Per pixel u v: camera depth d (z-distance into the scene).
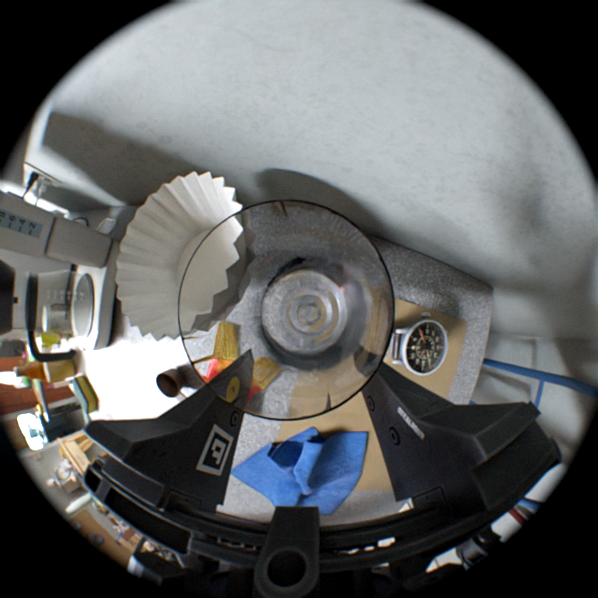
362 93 0.052
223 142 0.109
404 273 0.200
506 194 0.059
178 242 0.150
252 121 0.086
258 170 0.144
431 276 0.196
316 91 0.058
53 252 0.097
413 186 0.107
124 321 0.232
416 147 0.073
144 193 0.210
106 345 0.225
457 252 0.162
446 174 0.080
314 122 0.081
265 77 0.051
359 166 0.110
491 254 0.127
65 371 0.210
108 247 0.198
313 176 0.137
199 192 0.115
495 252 0.120
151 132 0.087
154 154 0.118
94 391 0.232
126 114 0.057
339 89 0.053
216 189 0.104
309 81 0.052
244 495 0.186
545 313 0.140
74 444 0.456
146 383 0.218
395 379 0.057
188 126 0.088
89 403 0.208
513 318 0.254
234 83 0.054
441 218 0.125
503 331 0.411
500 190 0.060
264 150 0.116
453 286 0.191
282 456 0.175
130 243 0.108
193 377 0.211
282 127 0.089
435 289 0.194
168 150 0.115
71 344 0.255
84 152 0.080
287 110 0.074
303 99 0.065
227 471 0.052
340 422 0.189
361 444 0.179
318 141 0.097
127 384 0.222
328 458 0.173
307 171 0.133
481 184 0.068
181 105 0.066
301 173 0.137
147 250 0.126
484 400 0.436
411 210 0.136
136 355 0.224
